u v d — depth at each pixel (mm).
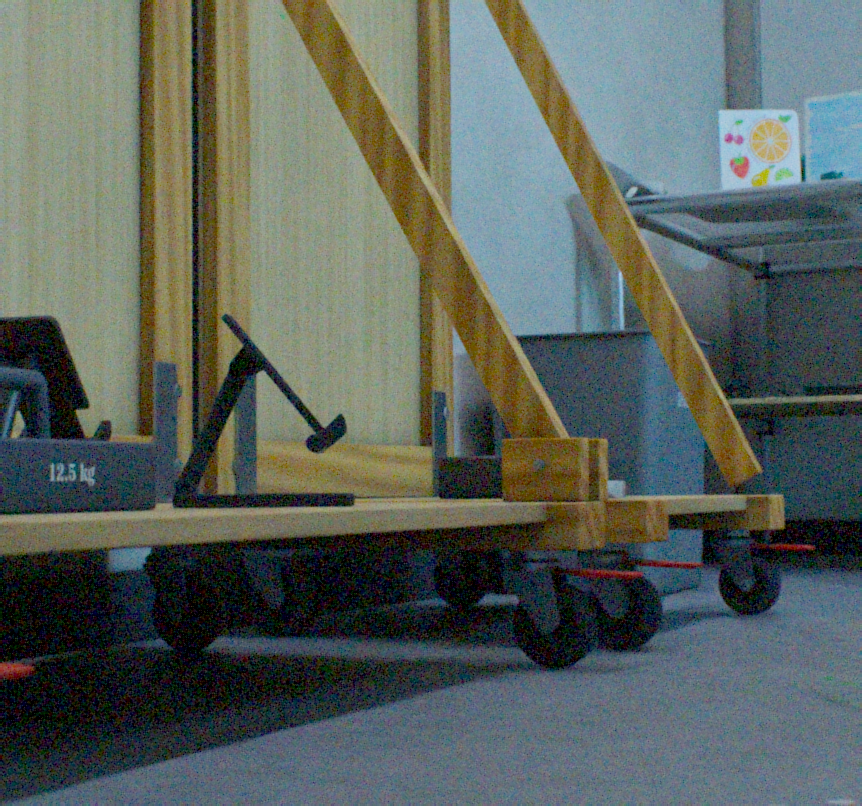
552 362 2559
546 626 1544
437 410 2381
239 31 1947
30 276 1632
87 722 1226
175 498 1341
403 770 1008
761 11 3964
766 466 3948
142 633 1868
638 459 2503
